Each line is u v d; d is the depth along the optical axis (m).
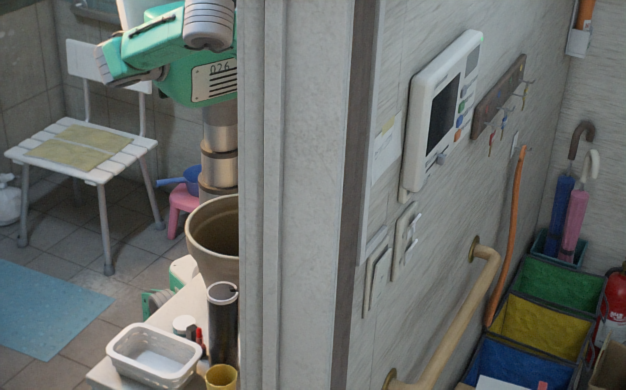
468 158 1.626
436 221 1.523
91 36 3.395
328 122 0.951
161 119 3.425
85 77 3.154
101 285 3.009
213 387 1.501
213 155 2.209
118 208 3.459
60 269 3.074
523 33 1.792
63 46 3.490
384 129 1.109
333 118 0.946
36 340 2.733
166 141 3.468
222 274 1.641
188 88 1.977
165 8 1.974
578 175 2.718
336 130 0.951
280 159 0.995
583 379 2.762
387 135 1.131
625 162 2.628
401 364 1.570
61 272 3.059
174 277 2.477
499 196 2.052
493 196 1.978
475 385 2.420
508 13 1.609
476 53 1.327
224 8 1.635
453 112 1.290
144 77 1.929
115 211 3.438
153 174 3.588
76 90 3.571
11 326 2.783
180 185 3.284
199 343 1.631
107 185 3.611
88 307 2.895
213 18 1.616
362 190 1.093
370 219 1.164
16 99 3.372
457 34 1.320
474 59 1.325
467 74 1.309
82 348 2.718
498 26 1.562
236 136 2.221
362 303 1.236
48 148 3.029
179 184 3.292
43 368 2.627
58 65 3.542
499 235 2.208
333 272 1.058
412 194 1.327
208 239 1.786
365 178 1.082
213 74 2.002
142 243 3.254
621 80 2.519
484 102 1.579
